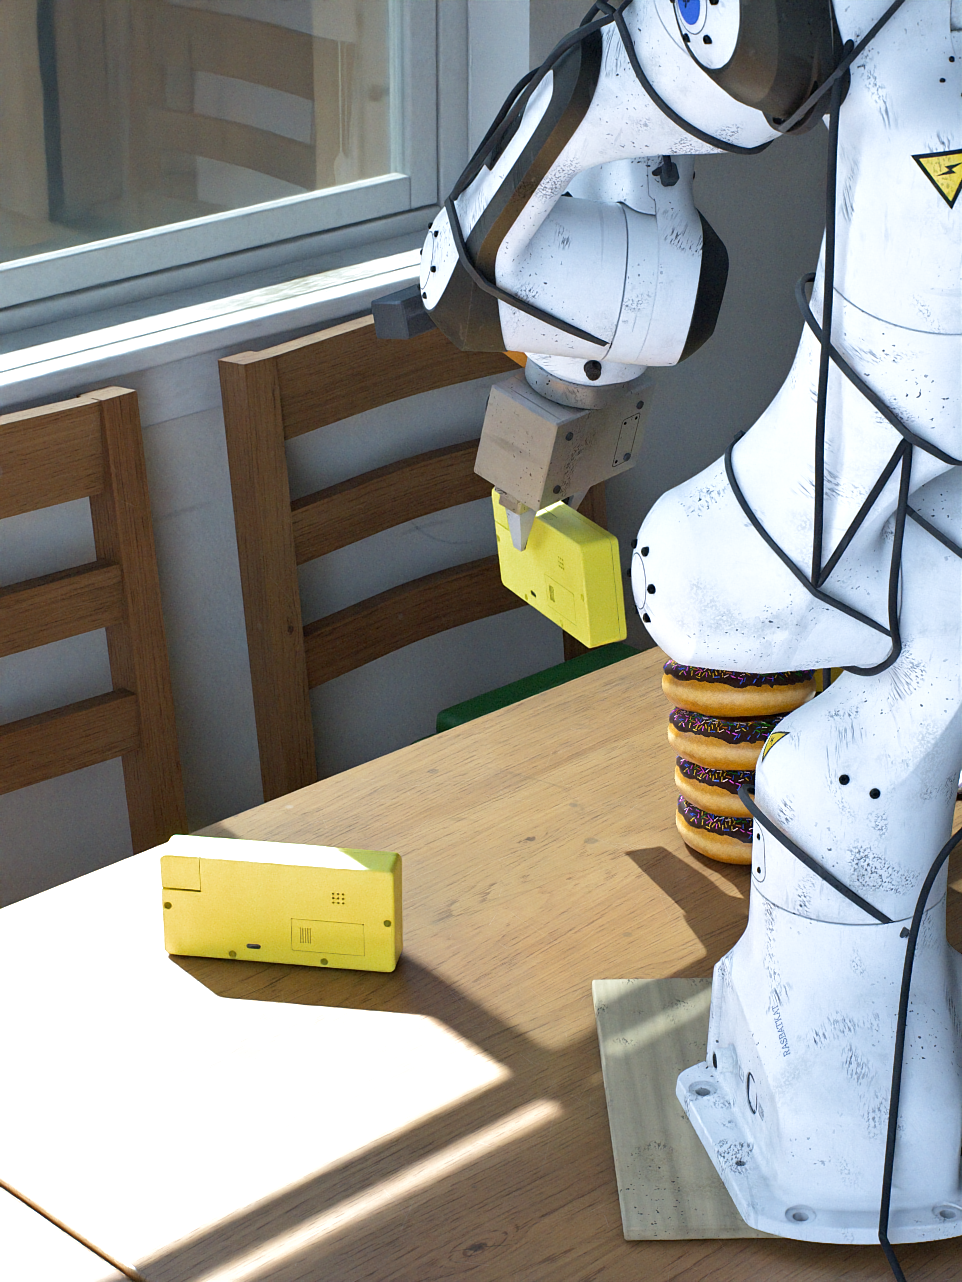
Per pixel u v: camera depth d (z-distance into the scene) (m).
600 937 1.886
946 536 1.519
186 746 2.539
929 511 1.521
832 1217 1.564
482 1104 1.702
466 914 1.915
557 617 1.951
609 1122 1.678
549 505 1.906
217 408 2.451
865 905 1.585
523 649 2.814
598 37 1.575
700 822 1.974
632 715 2.204
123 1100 1.706
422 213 2.661
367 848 2.002
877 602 1.514
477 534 2.721
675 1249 1.569
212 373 2.421
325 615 2.612
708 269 1.734
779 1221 1.562
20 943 1.879
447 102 2.642
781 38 1.342
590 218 1.725
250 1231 1.584
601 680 2.264
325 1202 1.610
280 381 2.392
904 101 1.358
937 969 1.616
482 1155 1.653
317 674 2.482
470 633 2.754
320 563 2.589
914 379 1.414
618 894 1.940
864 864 1.578
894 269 1.379
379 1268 1.553
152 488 2.427
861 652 1.537
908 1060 1.577
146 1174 1.635
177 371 2.394
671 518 1.519
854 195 1.384
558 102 1.586
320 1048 1.760
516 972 1.845
